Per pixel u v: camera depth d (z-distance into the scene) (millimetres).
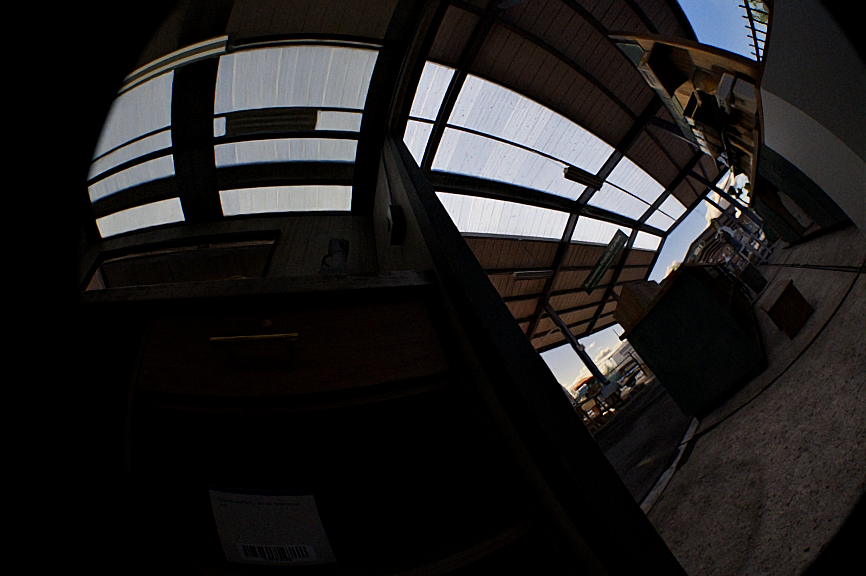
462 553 141
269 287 255
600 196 7830
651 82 1356
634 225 10680
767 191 1377
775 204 1319
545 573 163
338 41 720
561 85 3981
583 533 146
